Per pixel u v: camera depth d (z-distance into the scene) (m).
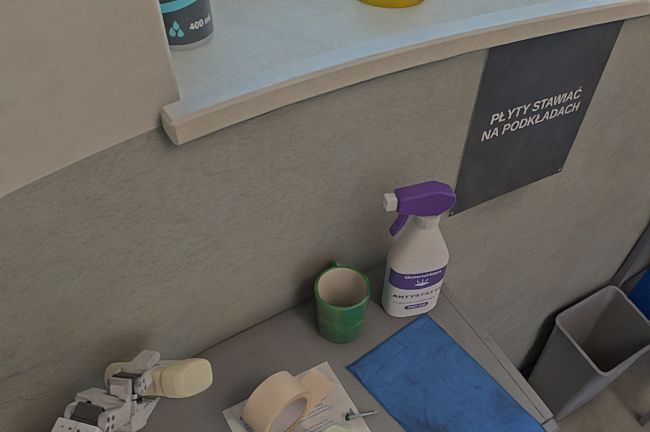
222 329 0.837
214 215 0.635
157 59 0.432
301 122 0.586
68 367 0.703
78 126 0.444
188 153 0.540
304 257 0.802
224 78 0.497
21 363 0.644
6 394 0.670
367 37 0.535
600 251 1.482
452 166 0.803
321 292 0.830
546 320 1.737
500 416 0.820
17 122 0.406
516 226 1.082
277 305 0.866
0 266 0.515
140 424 0.644
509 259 1.197
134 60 0.421
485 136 0.776
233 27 0.540
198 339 0.823
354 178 0.714
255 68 0.505
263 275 0.784
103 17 0.375
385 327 0.879
